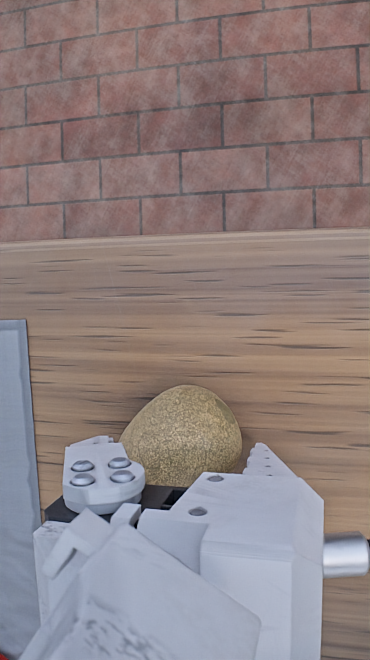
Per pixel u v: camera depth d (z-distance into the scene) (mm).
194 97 1197
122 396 224
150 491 142
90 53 1252
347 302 198
